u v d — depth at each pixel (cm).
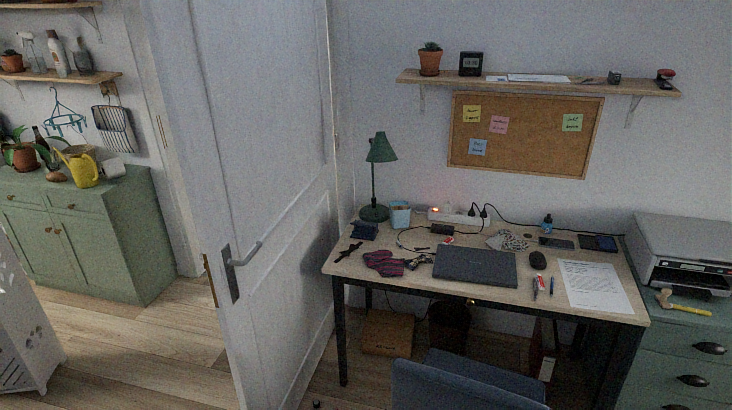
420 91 191.3
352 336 243.0
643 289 162.2
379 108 200.5
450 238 192.0
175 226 271.8
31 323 207.0
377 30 184.3
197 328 250.1
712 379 155.9
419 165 208.7
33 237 260.5
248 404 152.9
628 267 174.0
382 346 226.4
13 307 196.1
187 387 215.2
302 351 200.7
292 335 186.4
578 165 187.4
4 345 196.3
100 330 249.9
